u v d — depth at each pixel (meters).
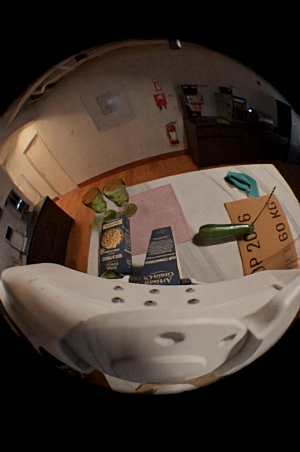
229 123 1.229
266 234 0.291
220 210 0.407
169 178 0.567
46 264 0.067
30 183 2.349
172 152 2.362
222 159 1.822
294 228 0.223
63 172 2.530
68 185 2.927
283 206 0.297
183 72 0.761
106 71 0.657
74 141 1.850
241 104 0.784
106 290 0.056
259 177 0.418
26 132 1.026
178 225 0.425
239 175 0.421
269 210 0.325
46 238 1.481
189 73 0.758
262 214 0.333
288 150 1.036
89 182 2.844
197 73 0.712
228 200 0.417
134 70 0.754
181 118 1.704
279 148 1.208
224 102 1.009
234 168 0.493
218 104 1.209
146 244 0.421
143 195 0.548
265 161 1.718
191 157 2.323
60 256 1.692
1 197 0.773
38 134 1.295
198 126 1.392
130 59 0.467
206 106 1.389
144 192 0.557
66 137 1.705
